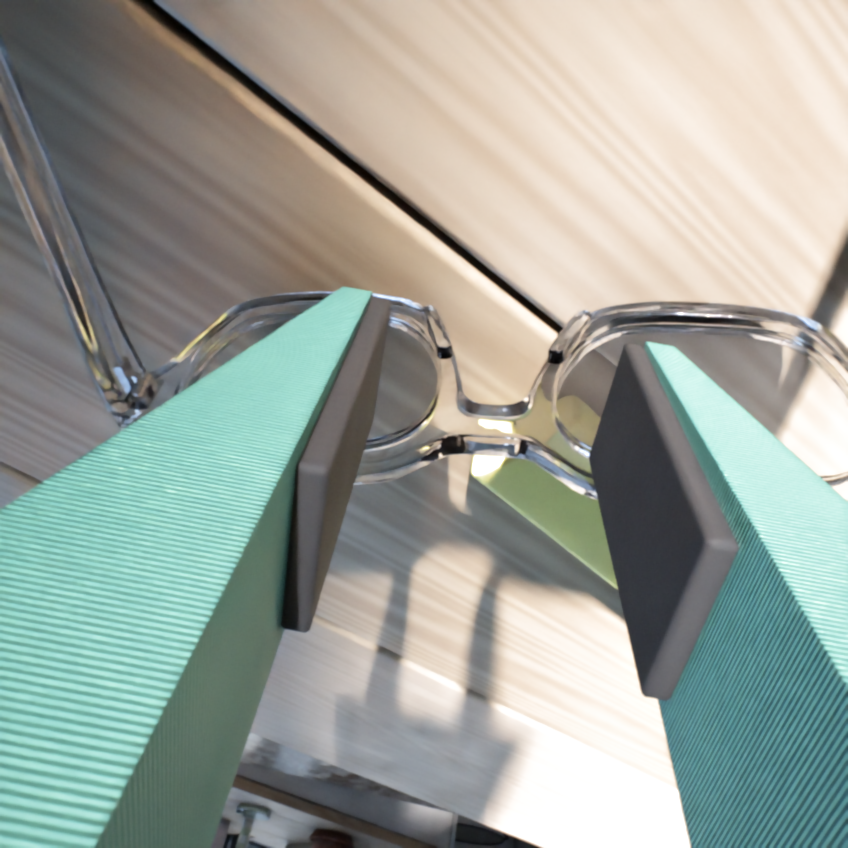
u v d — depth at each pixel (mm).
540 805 436
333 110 127
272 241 151
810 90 111
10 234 162
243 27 119
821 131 115
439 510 216
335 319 64
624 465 64
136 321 176
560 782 395
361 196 139
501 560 231
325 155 135
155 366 188
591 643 264
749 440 54
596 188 129
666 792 377
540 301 150
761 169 122
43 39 126
